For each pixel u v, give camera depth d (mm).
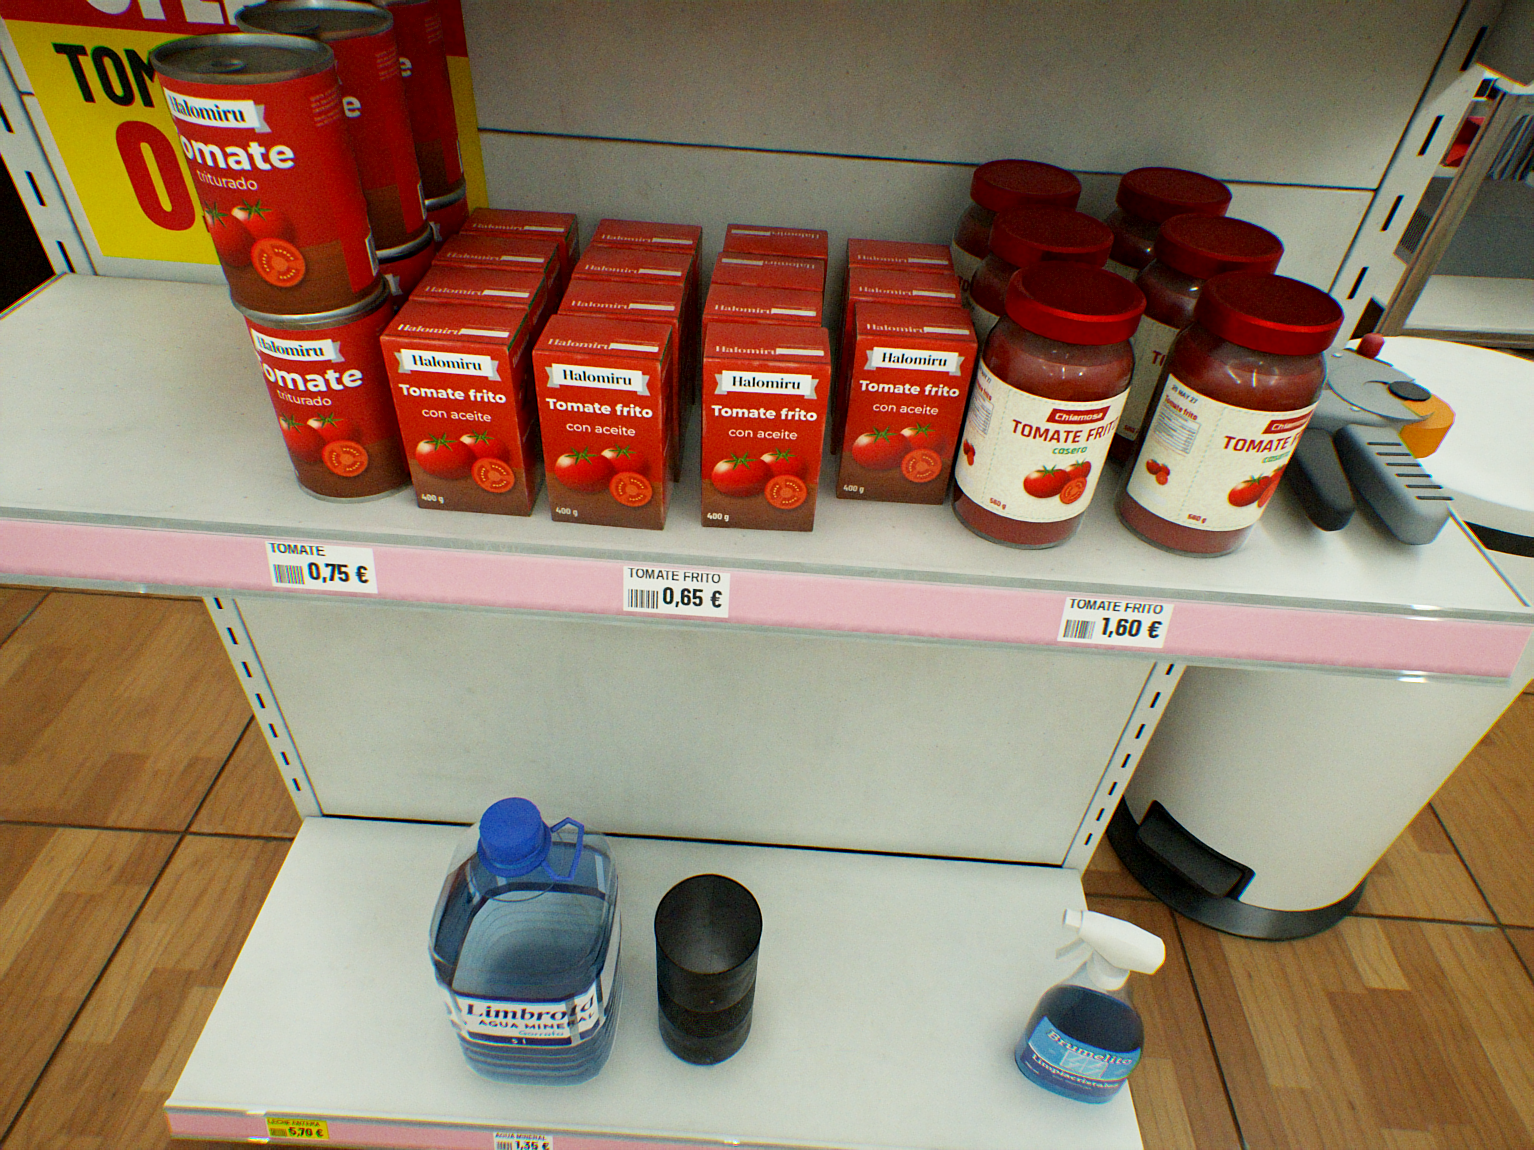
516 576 531
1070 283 488
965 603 530
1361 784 1128
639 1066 996
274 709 1068
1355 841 1201
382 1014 1022
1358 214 670
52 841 1311
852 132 649
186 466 564
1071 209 595
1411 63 609
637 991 1054
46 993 1160
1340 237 681
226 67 423
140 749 1430
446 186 596
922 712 1027
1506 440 940
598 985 878
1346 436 604
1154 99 628
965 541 550
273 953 1065
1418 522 544
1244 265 523
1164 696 991
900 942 1113
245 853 1311
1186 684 1255
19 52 641
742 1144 948
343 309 480
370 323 494
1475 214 2354
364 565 531
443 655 1002
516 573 530
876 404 530
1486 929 1326
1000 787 1105
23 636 1586
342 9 513
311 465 531
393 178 517
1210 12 595
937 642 543
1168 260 543
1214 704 1203
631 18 611
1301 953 1284
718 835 1193
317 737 1101
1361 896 1353
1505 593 540
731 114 645
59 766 1401
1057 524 538
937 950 1108
